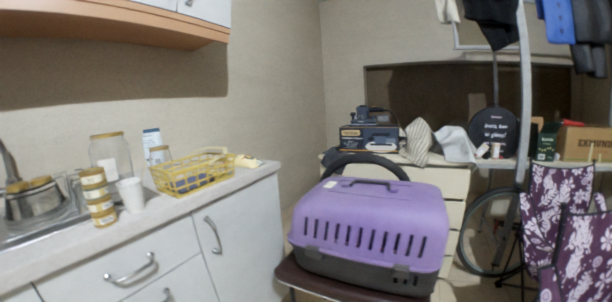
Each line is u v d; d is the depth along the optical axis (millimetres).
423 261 438
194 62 1147
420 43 2278
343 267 558
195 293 536
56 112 512
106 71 694
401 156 1124
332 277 599
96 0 392
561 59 1418
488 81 2107
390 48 2467
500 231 984
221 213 663
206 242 599
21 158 384
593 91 1079
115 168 458
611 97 699
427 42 2234
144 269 373
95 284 285
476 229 1515
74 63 555
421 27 2225
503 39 855
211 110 1301
